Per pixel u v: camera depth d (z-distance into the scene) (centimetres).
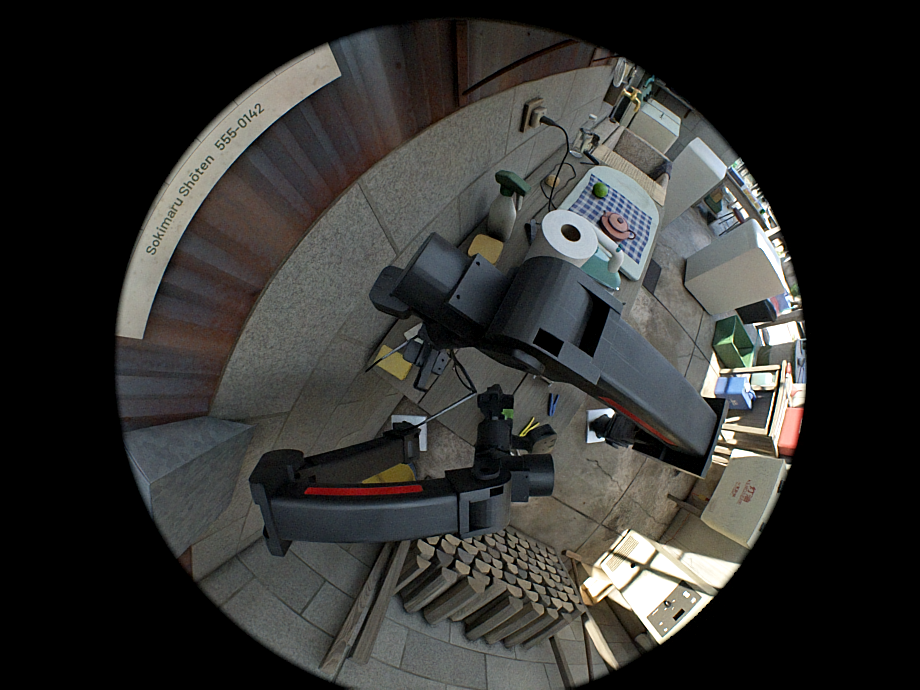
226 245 12.1
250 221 13.3
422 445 54.9
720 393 122.2
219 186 8.1
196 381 15.7
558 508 128.0
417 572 58.8
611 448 130.7
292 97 7.0
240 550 36.7
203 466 14.5
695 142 60.9
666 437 14.0
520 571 81.2
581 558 122.7
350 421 75.9
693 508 93.0
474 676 33.5
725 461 99.4
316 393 44.1
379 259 35.9
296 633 25.2
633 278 56.3
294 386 35.3
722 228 146.1
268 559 43.0
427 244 14.1
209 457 15.5
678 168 85.2
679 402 12.6
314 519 14.8
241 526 34.4
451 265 15.0
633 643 54.4
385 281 21.5
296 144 11.6
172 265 8.2
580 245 36.4
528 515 128.4
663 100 65.4
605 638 63.0
